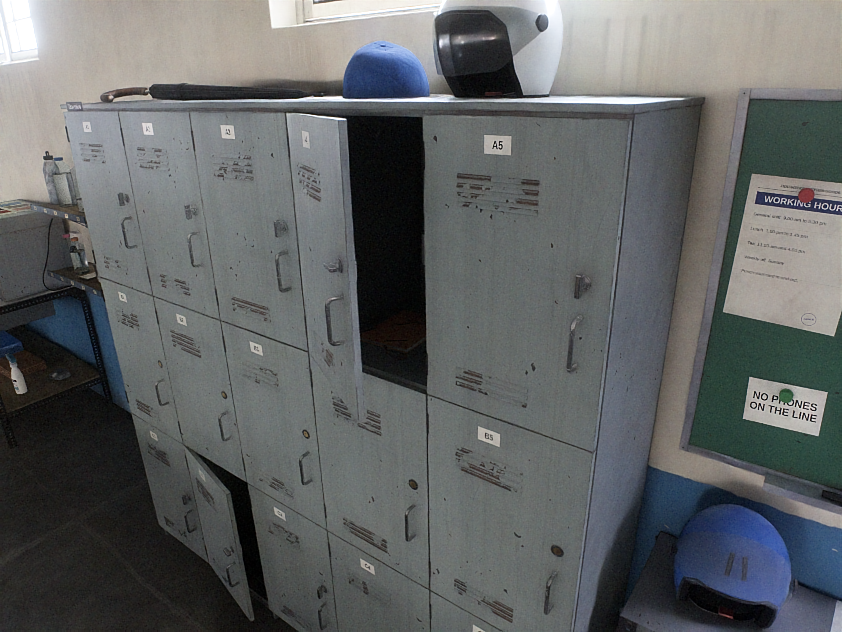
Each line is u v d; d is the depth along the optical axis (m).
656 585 1.324
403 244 1.612
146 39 2.187
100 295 2.626
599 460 1.043
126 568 2.304
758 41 1.052
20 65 2.922
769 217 1.117
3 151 3.409
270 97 1.408
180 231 1.584
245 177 1.339
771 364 1.198
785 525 1.299
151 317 1.850
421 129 1.550
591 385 0.964
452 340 1.116
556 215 0.908
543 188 0.907
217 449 1.856
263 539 1.862
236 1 1.834
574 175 0.870
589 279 0.907
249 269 1.443
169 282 1.705
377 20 1.539
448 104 0.958
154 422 2.097
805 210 1.076
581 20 1.231
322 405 1.435
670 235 1.135
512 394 1.066
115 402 3.522
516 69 1.044
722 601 1.274
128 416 3.397
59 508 2.641
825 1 0.974
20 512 2.613
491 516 1.201
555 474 1.067
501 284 1.010
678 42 1.133
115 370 3.363
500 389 1.081
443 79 1.476
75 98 2.666
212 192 1.438
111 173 1.722
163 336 1.839
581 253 0.902
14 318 3.046
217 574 2.152
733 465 1.307
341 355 1.126
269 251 1.372
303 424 1.512
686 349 1.316
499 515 1.186
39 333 4.011
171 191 1.550
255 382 1.590
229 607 2.128
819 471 1.203
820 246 1.079
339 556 1.612
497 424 1.114
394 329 1.475
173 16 2.047
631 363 1.087
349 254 0.981
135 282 1.843
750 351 1.216
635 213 0.906
